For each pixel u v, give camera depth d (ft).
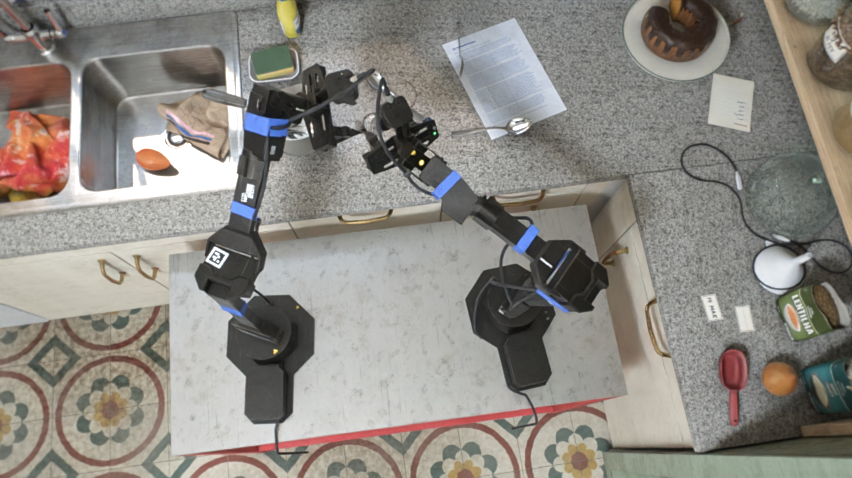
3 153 5.696
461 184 3.628
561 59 5.429
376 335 5.010
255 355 4.685
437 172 3.627
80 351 7.569
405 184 5.068
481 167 5.120
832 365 4.302
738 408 4.581
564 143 5.193
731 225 4.999
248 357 4.917
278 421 4.758
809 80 4.077
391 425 4.808
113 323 7.673
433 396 4.876
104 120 5.603
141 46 5.408
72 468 7.178
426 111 5.265
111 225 4.936
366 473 7.202
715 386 4.626
